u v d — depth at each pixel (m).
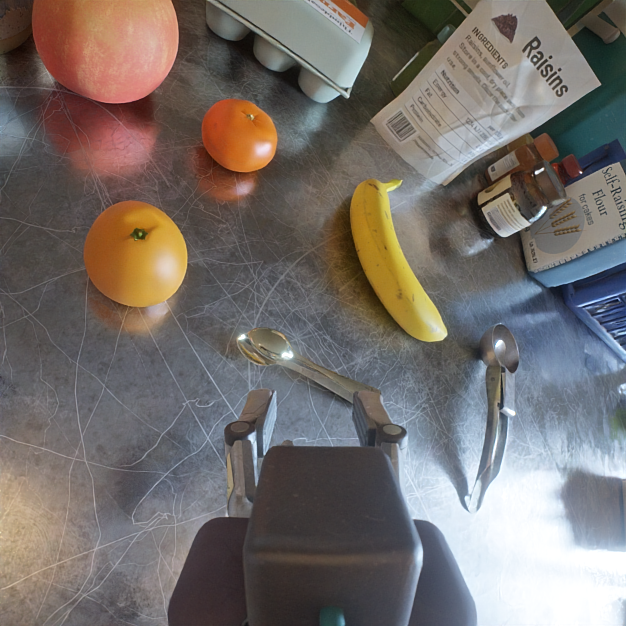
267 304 0.221
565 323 0.503
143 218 0.142
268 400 0.150
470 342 0.332
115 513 0.143
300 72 0.296
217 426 0.181
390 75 0.431
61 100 0.183
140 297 0.149
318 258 0.256
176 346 0.182
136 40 0.156
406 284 0.250
